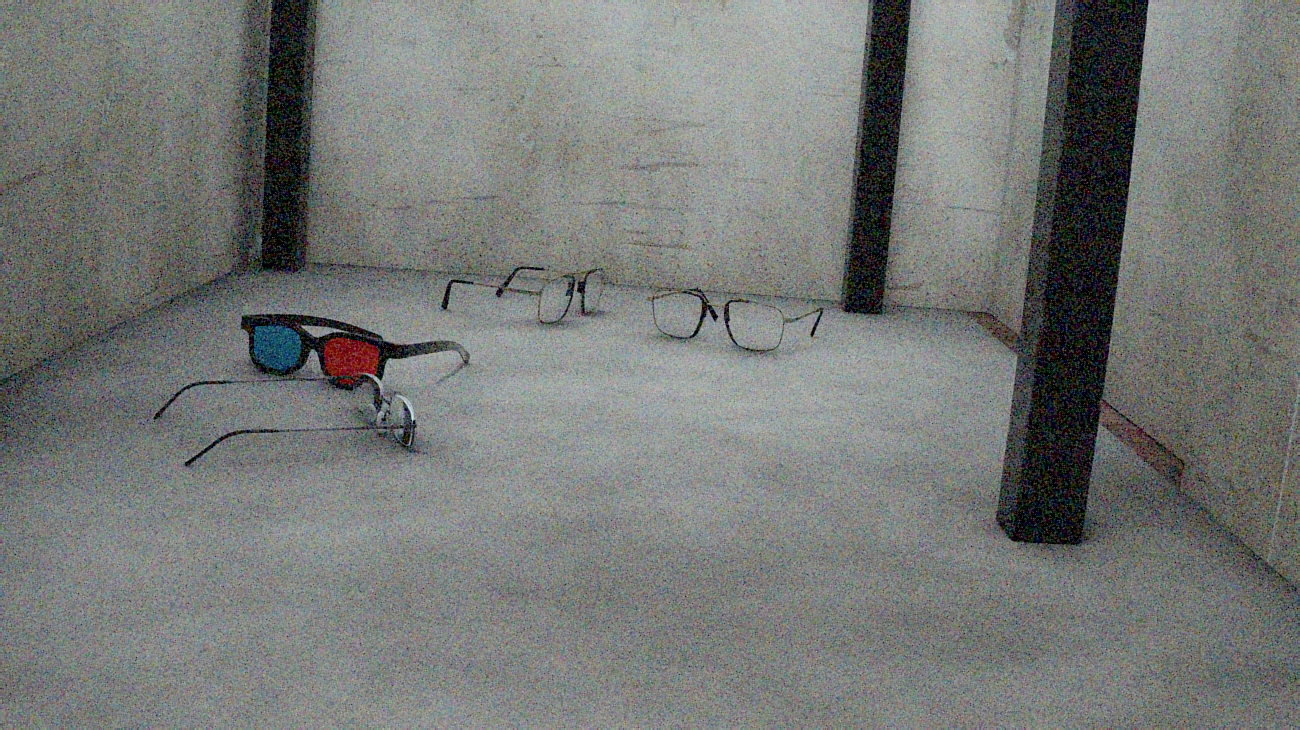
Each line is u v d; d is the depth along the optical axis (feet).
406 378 3.388
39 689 1.593
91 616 1.824
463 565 2.159
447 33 4.956
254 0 4.756
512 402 3.232
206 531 2.202
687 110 5.009
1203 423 2.788
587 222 5.090
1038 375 2.415
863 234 4.849
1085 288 2.384
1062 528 2.470
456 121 5.019
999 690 1.832
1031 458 2.444
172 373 3.245
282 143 4.791
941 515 2.605
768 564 2.273
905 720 1.727
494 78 4.988
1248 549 2.507
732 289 5.137
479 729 1.621
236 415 2.921
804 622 2.034
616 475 2.713
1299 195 2.399
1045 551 2.431
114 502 2.296
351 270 5.008
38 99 3.105
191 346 3.554
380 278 4.875
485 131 5.026
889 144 4.787
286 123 4.777
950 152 5.034
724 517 2.502
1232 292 2.684
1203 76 3.141
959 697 1.804
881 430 3.232
